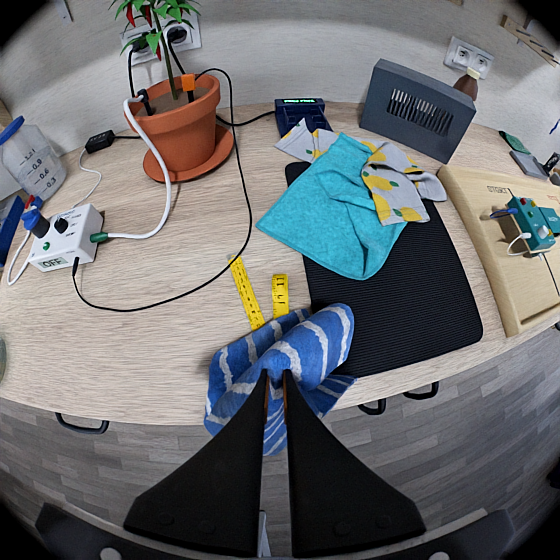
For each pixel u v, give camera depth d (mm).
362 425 1004
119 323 288
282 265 325
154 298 304
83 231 297
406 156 391
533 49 231
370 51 385
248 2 274
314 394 176
